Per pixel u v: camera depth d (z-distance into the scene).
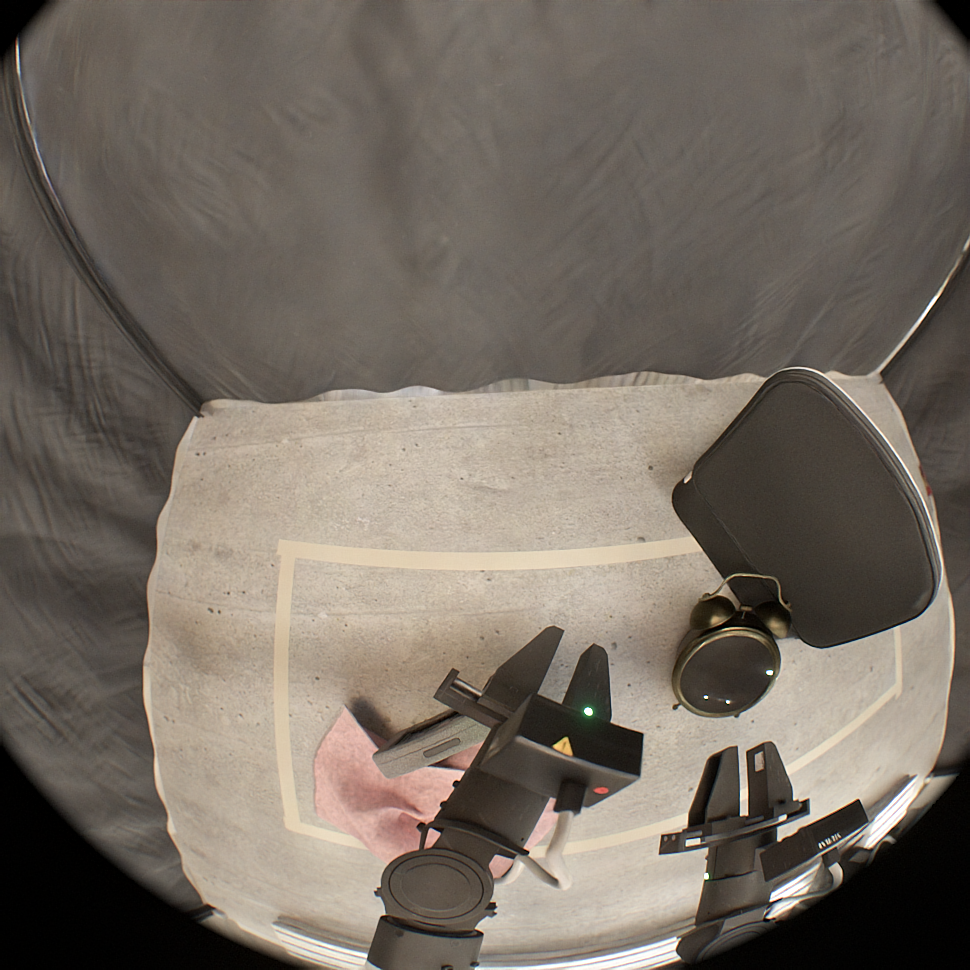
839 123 0.178
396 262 0.357
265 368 0.456
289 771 0.234
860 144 0.188
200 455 0.473
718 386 0.520
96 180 0.186
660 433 0.479
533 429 0.489
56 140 0.115
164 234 0.264
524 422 0.496
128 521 0.338
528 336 0.463
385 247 0.343
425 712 0.298
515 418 0.500
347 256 0.340
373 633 0.348
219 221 0.277
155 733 0.211
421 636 0.348
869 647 0.253
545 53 0.193
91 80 0.090
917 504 0.132
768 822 0.081
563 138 0.253
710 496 0.328
